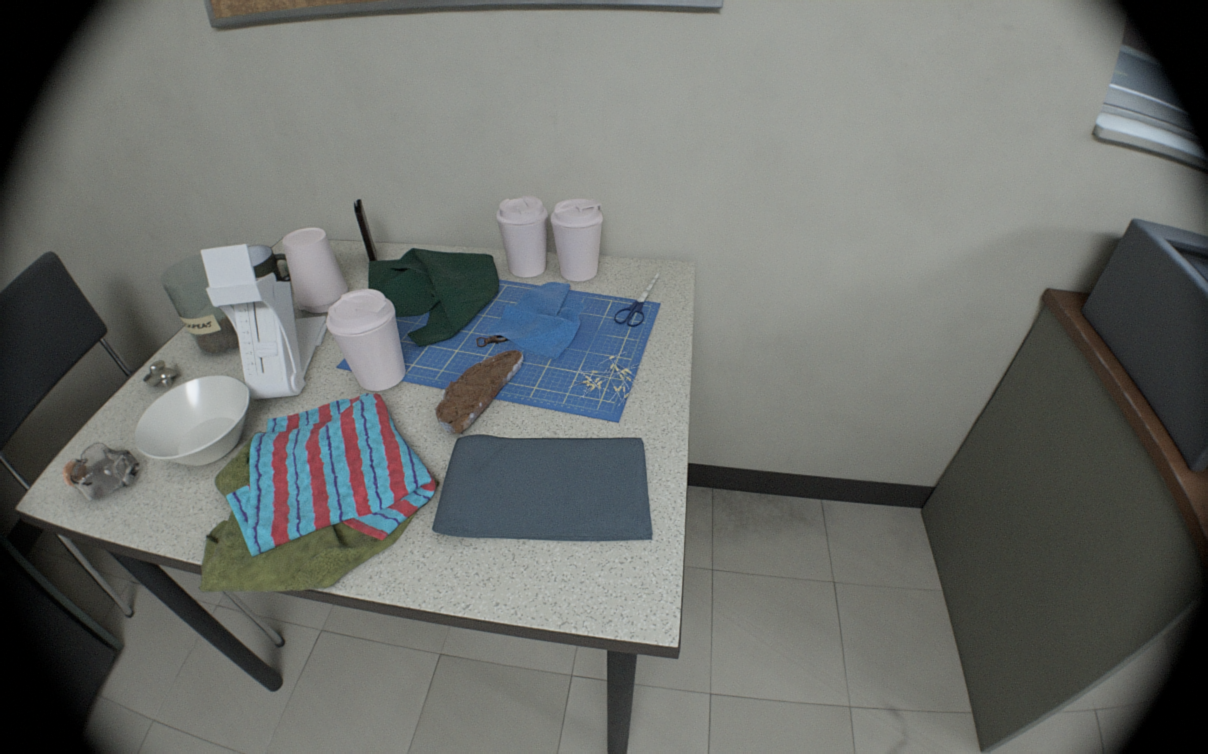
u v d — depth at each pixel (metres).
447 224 1.122
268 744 1.056
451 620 0.555
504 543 0.613
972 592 1.182
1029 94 0.799
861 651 1.217
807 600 1.316
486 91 0.933
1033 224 0.940
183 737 1.045
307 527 0.582
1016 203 0.921
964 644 1.179
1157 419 0.738
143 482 0.668
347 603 0.571
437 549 0.607
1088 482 0.861
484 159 1.018
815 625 1.268
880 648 1.220
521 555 0.602
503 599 0.564
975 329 1.107
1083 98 0.782
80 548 1.381
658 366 0.840
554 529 0.619
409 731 1.095
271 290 0.725
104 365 1.620
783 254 1.063
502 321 0.923
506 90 0.928
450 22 0.862
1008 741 0.971
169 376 0.799
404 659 1.211
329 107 0.983
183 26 0.896
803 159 0.937
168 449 0.687
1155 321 0.754
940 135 0.870
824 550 1.419
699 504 1.531
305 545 0.581
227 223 1.189
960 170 0.902
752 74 0.858
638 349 0.868
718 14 0.806
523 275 1.030
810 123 0.895
